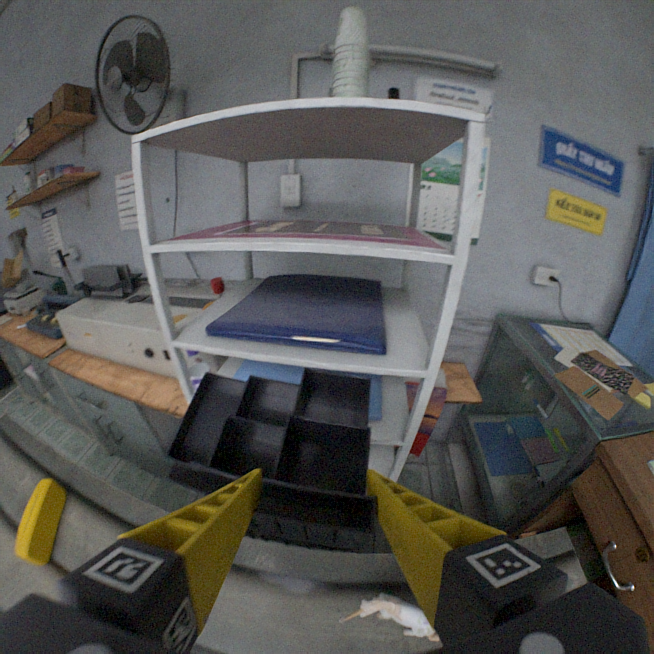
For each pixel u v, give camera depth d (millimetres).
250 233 352
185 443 214
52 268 1216
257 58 632
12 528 167
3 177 887
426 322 1045
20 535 144
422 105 195
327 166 818
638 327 779
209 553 50
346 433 176
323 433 183
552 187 701
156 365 746
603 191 642
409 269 613
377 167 798
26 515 176
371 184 829
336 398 245
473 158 211
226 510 70
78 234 1061
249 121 243
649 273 657
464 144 214
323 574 273
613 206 654
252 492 106
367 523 103
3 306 1188
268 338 382
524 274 881
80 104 620
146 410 747
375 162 790
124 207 957
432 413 902
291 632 190
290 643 175
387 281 988
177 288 1014
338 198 868
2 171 862
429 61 565
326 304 497
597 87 446
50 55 498
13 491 225
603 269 786
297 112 223
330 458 222
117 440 813
